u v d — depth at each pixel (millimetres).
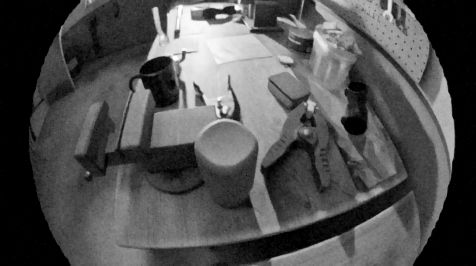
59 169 1166
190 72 494
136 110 232
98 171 223
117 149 194
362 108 351
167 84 371
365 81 466
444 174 173
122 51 2442
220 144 188
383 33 308
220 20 762
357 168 332
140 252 920
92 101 1726
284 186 312
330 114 416
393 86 355
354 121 400
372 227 259
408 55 251
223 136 193
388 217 266
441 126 195
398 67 317
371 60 414
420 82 250
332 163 341
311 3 610
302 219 278
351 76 527
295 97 398
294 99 395
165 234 254
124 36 2310
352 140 374
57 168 1166
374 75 420
